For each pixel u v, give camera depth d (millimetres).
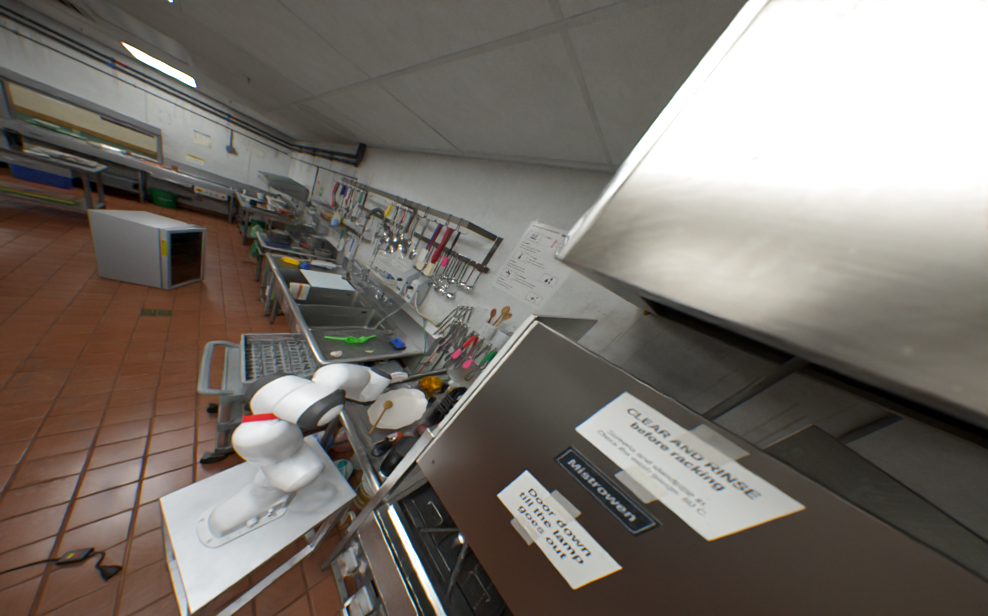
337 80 1342
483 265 1537
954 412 138
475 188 1646
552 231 1272
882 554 207
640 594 316
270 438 492
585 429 366
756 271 154
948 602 188
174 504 680
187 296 2438
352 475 1501
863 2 131
